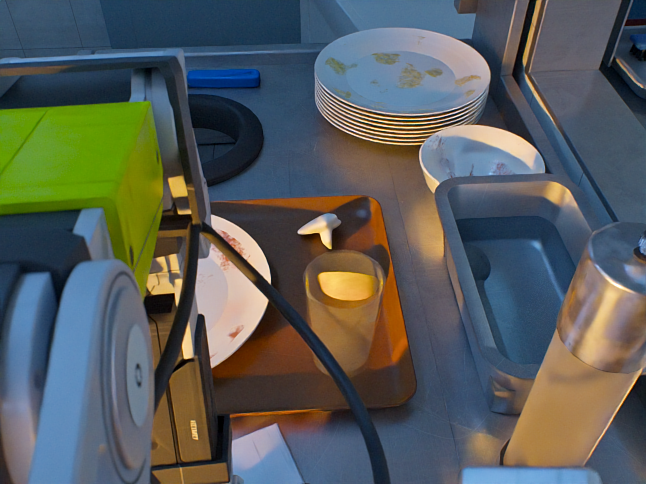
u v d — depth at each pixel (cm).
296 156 89.7
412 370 61.2
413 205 82.0
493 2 98.4
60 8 205.1
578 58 93.7
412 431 58.8
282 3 204.9
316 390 61.8
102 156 17.9
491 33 100.0
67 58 26.8
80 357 10.5
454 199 70.1
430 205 82.0
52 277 11.9
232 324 65.9
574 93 90.1
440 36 101.4
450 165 85.5
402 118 85.6
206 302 68.7
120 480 11.7
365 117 86.6
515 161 83.6
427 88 92.6
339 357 64.6
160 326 31.2
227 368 63.6
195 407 33.1
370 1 154.8
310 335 22.3
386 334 66.7
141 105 21.4
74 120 20.4
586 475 10.9
